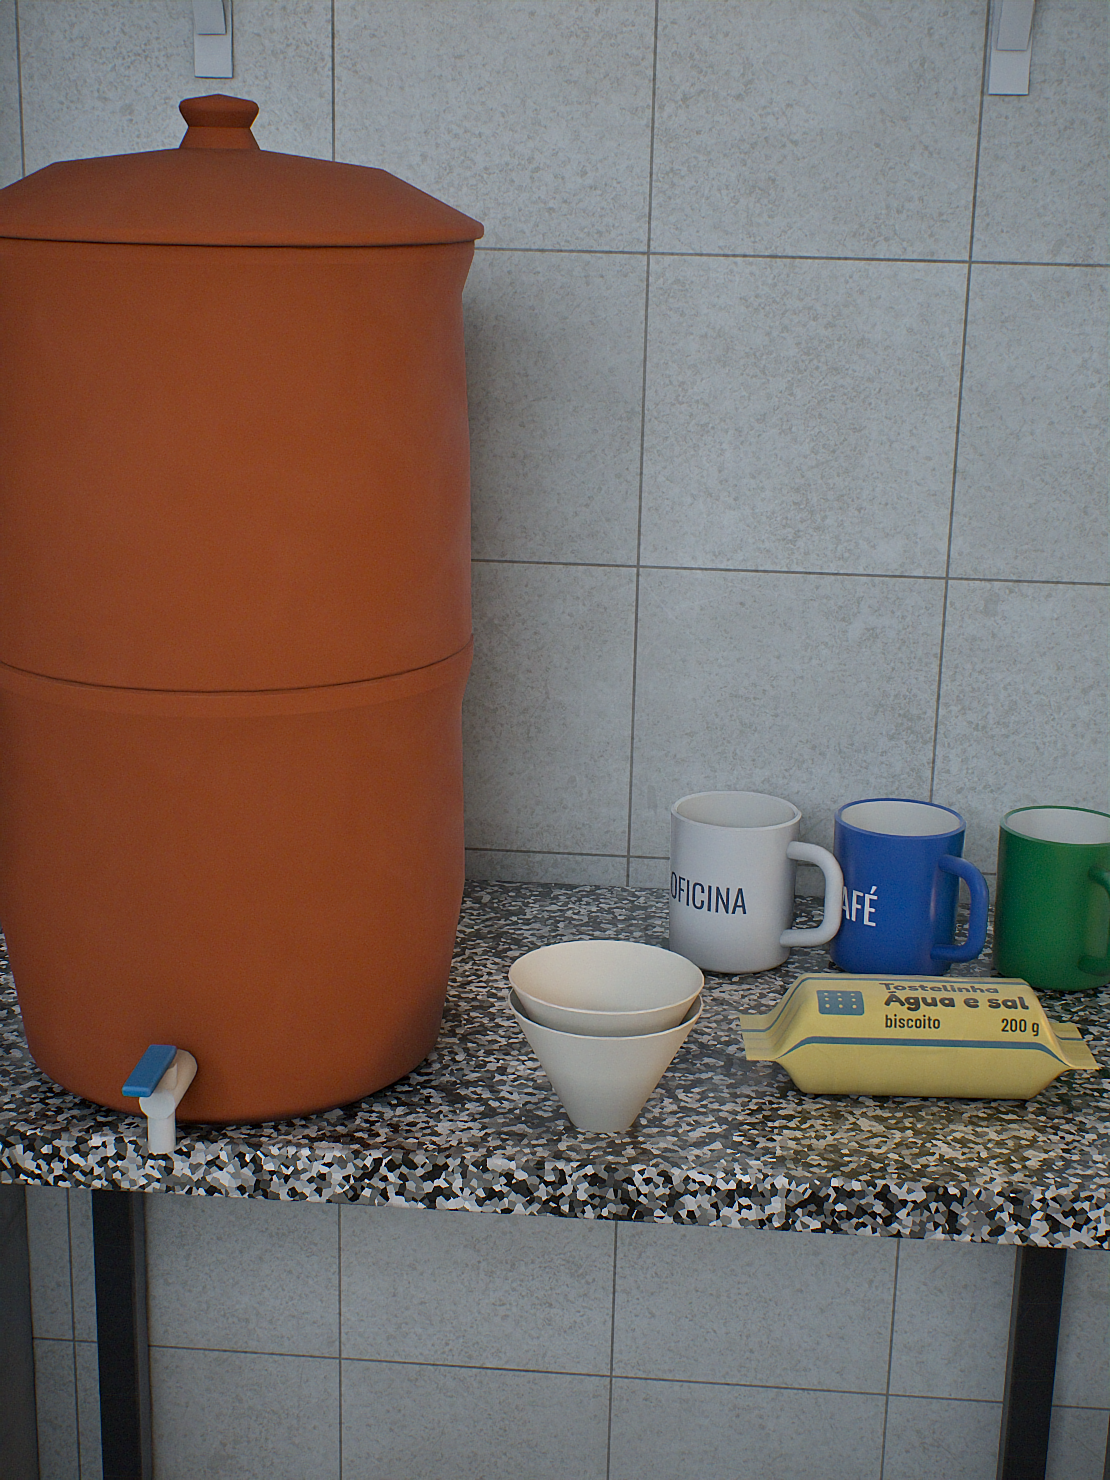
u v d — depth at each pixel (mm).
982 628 1410
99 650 1015
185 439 984
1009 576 1400
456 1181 1082
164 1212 1577
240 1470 1631
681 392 1385
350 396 1004
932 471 1386
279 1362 1603
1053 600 1401
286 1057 1082
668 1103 1145
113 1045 1081
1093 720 1420
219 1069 1076
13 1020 1232
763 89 1331
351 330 998
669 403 1388
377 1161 1083
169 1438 1628
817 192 1345
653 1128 1116
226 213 965
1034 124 1323
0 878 1114
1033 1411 1514
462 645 1106
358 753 1053
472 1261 1566
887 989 1155
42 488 1010
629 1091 1091
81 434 993
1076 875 1282
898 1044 1139
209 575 999
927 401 1374
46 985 1094
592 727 1450
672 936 1341
